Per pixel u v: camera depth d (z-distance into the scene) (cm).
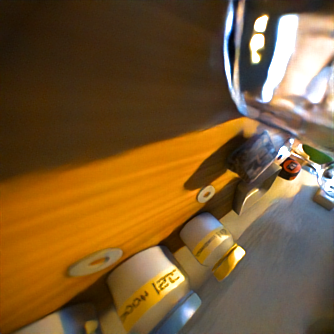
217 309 18.4
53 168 5.2
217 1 5.6
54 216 6.3
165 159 8.7
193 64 6.4
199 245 15.3
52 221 6.3
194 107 7.9
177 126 7.9
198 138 9.6
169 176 9.9
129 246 11.8
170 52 5.5
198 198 14.9
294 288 22.7
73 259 8.5
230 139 12.5
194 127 8.8
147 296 10.9
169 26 5.1
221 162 14.0
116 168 6.9
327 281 25.0
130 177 7.8
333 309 21.9
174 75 6.2
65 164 5.4
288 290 22.3
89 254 9.1
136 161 7.4
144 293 11.0
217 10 5.8
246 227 28.9
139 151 7.2
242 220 30.0
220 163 13.9
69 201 6.3
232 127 11.6
